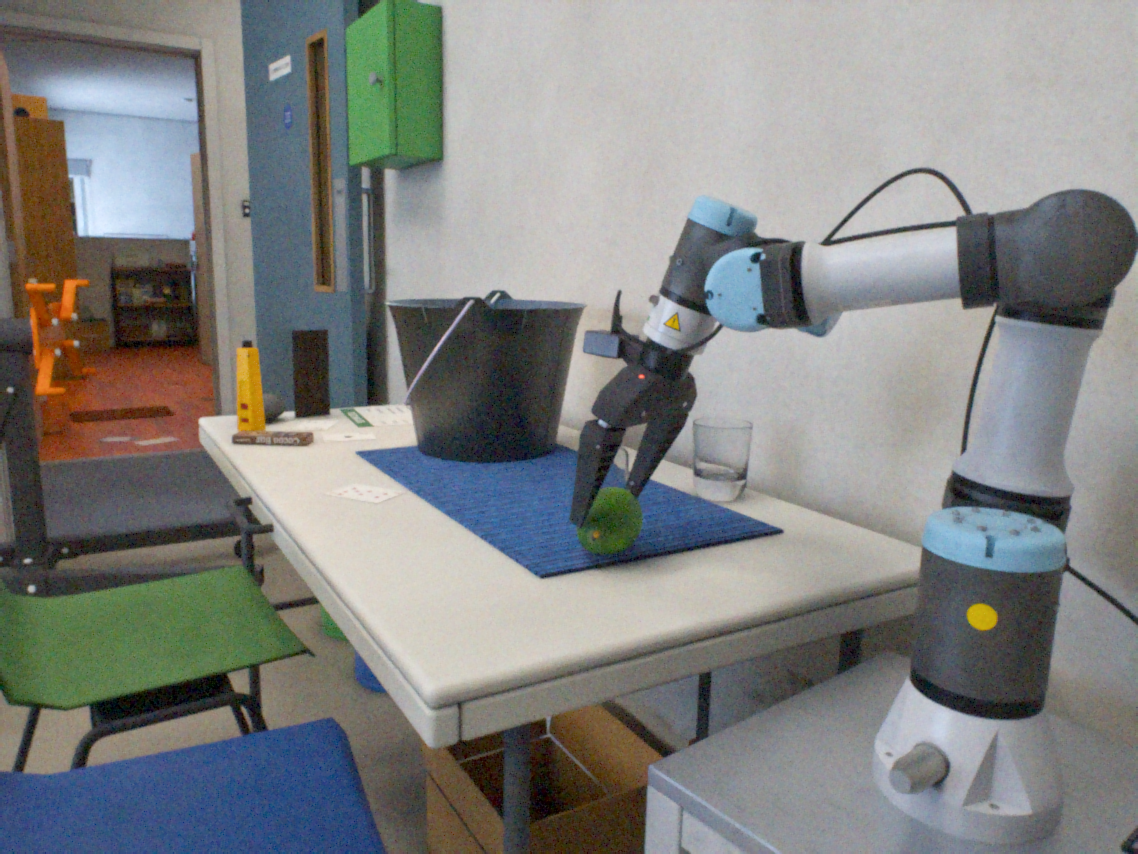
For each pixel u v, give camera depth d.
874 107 1.021
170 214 13.090
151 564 2.933
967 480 0.683
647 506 1.083
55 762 1.780
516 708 0.656
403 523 1.006
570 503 1.090
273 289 3.068
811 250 0.637
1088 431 0.834
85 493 3.786
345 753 1.033
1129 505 0.807
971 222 0.581
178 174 13.051
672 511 1.064
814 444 1.146
